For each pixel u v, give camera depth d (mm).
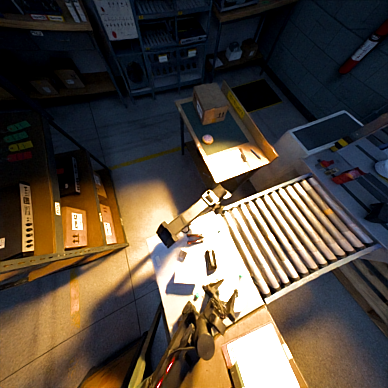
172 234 437
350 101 2050
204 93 1162
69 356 1300
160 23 2058
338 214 999
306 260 868
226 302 566
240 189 1975
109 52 2265
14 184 865
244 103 2629
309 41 2265
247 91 2753
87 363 1288
